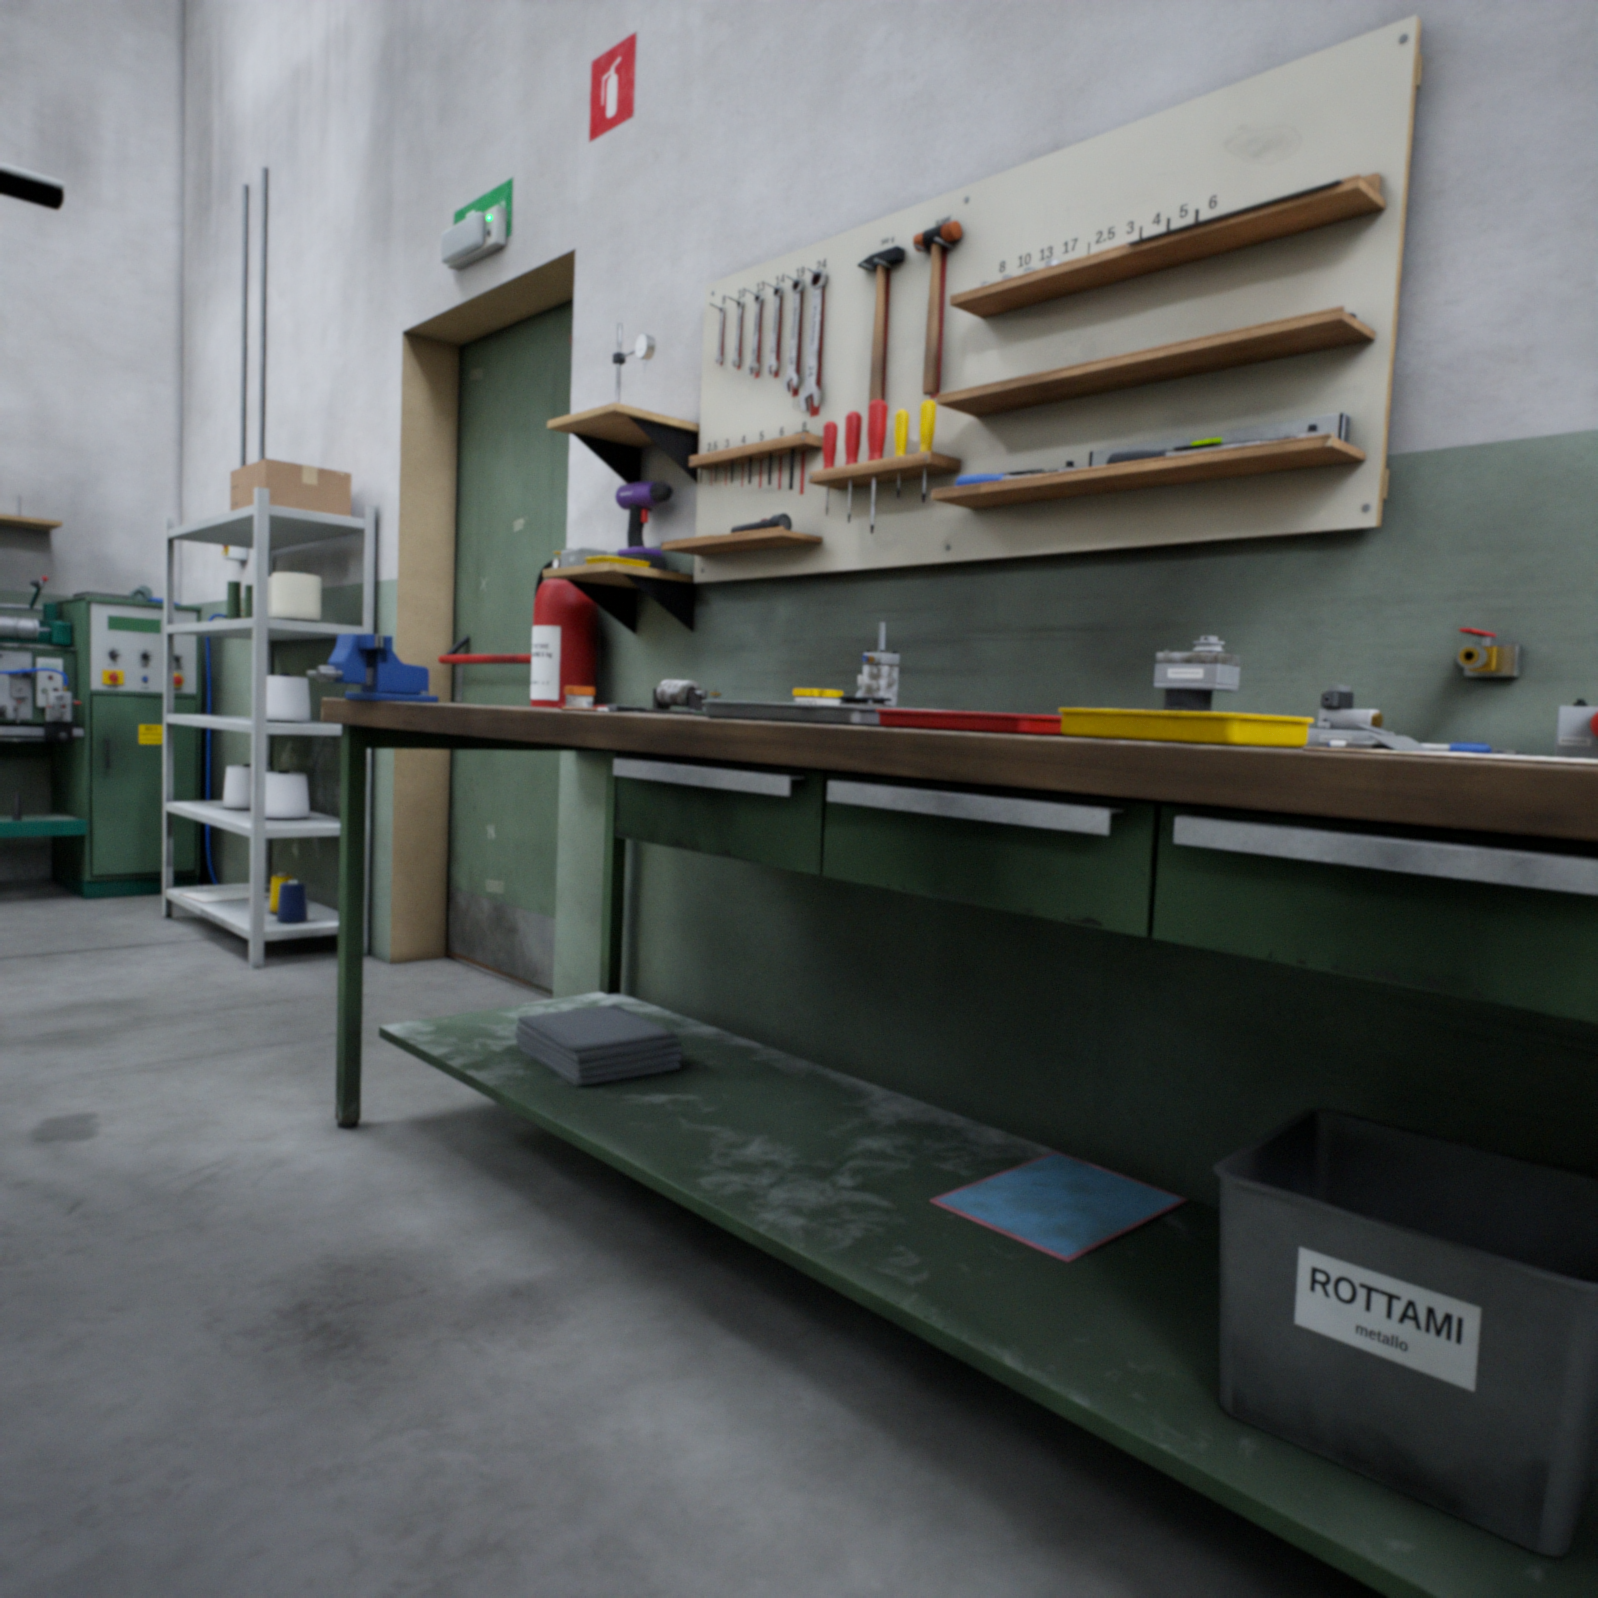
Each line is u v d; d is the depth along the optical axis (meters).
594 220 2.979
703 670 2.685
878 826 1.301
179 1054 2.887
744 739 1.421
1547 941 0.828
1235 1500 1.102
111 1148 2.285
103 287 5.309
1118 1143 1.910
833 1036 2.393
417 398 3.859
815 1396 1.561
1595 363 1.411
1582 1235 1.235
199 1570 1.204
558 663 2.876
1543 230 1.448
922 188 2.180
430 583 3.944
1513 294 1.473
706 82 2.640
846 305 2.287
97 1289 1.752
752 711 1.550
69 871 5.070
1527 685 1.469
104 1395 1.492
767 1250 1.589
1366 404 1.576
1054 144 1.967
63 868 5.158
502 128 3.310
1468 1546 1.036
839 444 2.308
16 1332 1.627
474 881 3.946
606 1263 1.907
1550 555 1.449
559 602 2.866
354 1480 1.353
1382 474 1.571
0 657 4.718
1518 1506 1.034
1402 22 1.535
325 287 4.265
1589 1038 1.427
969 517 2.074
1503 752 1.154
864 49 2.282
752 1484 1.378
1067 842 1.120
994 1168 1.865
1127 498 1.843
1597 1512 1.090
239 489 3.958
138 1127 2.399
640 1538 1.280
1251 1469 1.131
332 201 4.204
